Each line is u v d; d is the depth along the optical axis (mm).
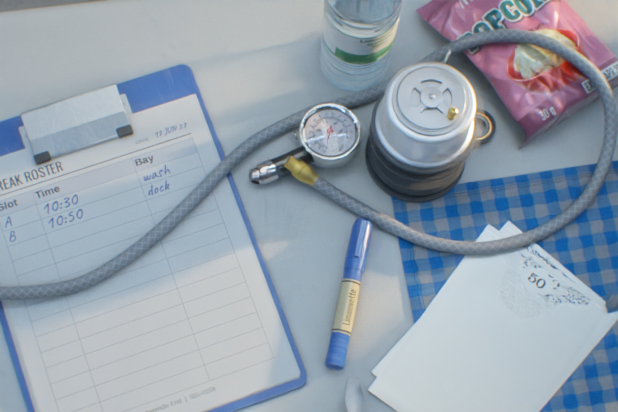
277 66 1144
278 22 1159
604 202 1109
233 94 1134
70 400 1035
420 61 1130
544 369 1057
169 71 1136
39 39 1146
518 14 1120
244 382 1044
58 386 1038
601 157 1103
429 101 1004
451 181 1089
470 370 1055
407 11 1166
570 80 1100
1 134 1111
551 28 1119
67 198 1092
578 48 1116
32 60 1139
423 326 1066
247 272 1075
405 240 1092
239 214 1092
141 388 1040
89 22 1153
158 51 1146
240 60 1145
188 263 1076
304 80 1141
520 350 1062
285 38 1154
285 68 1144
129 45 1147
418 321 1067
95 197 1093
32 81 1132
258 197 1103
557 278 1083
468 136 1044
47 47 1144
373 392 1046
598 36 1164
